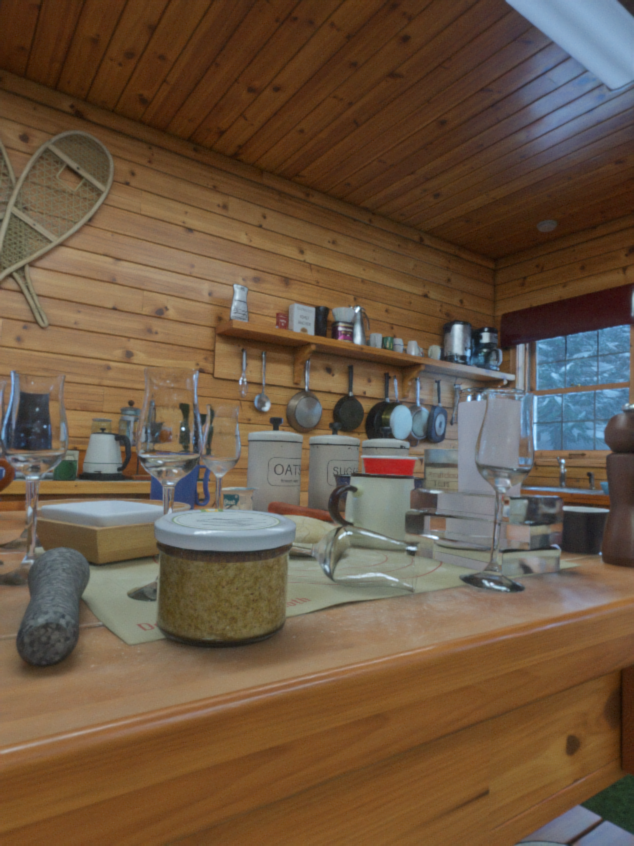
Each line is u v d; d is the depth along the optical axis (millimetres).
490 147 2906
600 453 3784
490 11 2041
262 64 2355
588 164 3034
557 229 3866
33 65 2409
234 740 238
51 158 2565
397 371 3797
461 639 332
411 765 348
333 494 676
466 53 2252
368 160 3071
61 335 2569
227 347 3045
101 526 499
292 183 3332
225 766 235
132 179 2784
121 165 2753
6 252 2430
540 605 421
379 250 3757
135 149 2797
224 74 2424
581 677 399
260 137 2888
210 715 232
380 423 3600
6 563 509
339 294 3543
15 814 189
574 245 3934
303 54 2289
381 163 3097
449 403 4099
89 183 2620
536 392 4221
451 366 3819
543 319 3988
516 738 445
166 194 2886
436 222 3821
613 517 624
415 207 3610
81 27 2185
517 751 445
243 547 293
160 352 2843
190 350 2940
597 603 433
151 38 2233
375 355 3446
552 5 1916
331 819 311
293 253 3343
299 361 3245
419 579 496
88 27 2184
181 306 2917
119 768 210
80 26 2180
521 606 416
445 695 316
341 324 3302
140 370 2781
